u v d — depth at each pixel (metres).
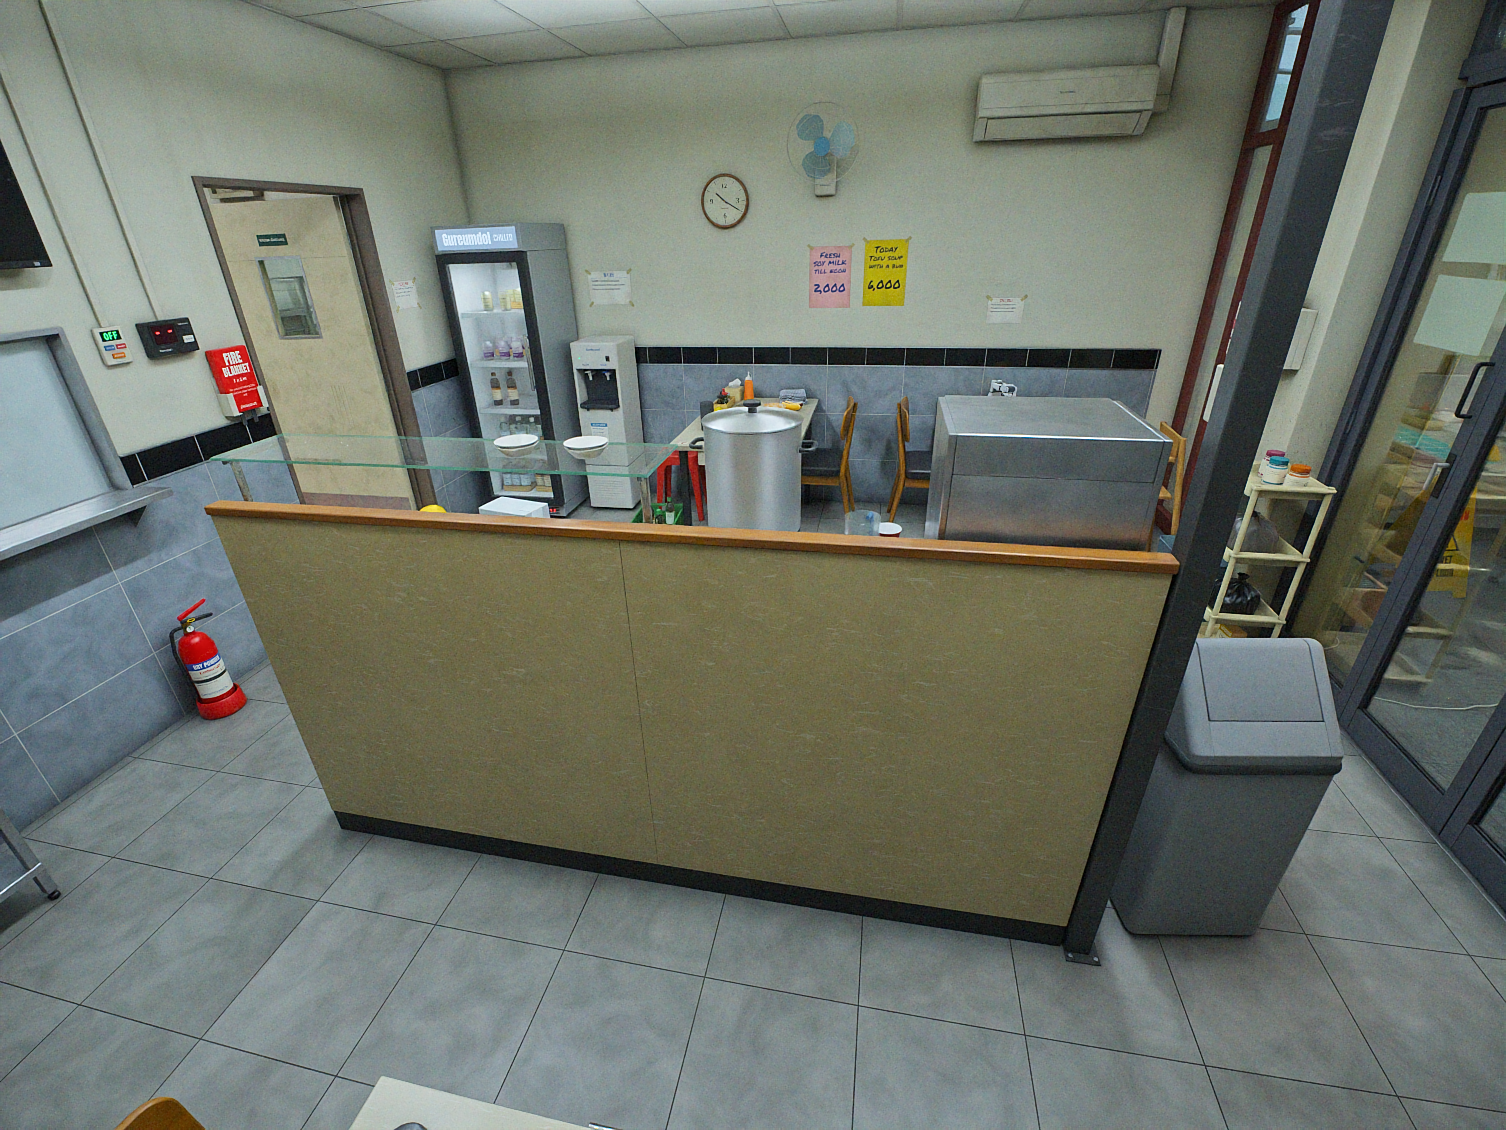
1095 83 3.311
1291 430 2.657
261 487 3.050
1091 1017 1.610
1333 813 2.143
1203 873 1.668
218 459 1.672
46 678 2.264
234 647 2.967
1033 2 3.150
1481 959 1.690
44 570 2.240
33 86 2.108
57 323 2.233
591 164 4.148
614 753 1.779
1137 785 1.480
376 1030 1.626
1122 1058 1.525
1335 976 1.671
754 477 1.525
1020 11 3.268
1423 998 1.611
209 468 2.799
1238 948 1.750
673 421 4.786
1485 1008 1.581
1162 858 1.654
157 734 2.652
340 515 1.602
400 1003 1.685
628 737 1.742
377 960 1.790
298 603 1.770
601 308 4.537
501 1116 0.837
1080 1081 1.486
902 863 1.747
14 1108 1.471
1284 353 1.059
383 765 2.001
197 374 2.727
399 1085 0.870
